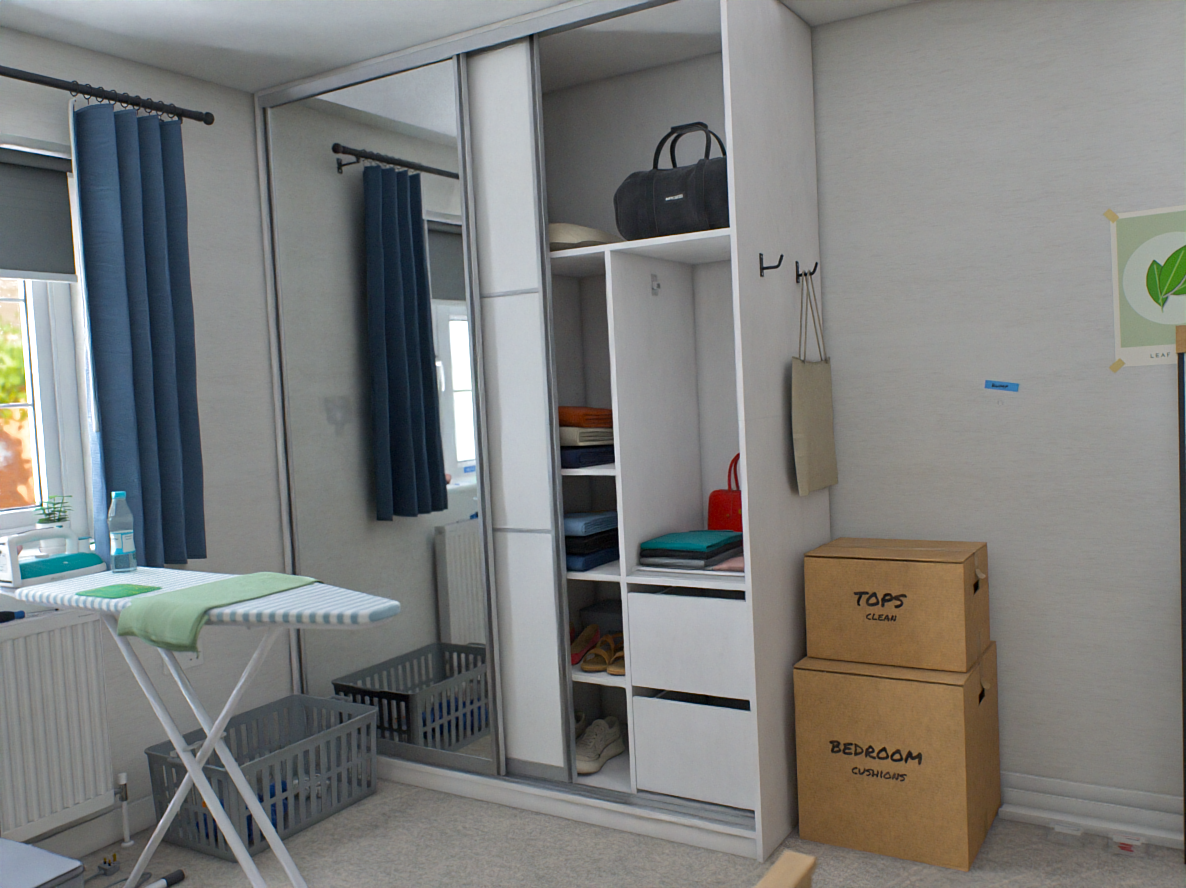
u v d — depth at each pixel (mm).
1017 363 2946
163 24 2896
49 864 2302
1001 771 3043
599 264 3306
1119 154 2771
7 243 2974
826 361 3102
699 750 2933
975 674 2742
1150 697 2826
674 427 3304
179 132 3138
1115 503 2838
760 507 2769
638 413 3101
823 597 2887
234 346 3501
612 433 3271
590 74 3498
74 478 3212
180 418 3221
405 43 3157
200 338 3384
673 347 3307
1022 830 2859
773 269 2876
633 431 3073
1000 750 3047
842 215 3182
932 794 2673
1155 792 2836
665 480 3245
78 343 3213
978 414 3012
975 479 3030
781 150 2944
